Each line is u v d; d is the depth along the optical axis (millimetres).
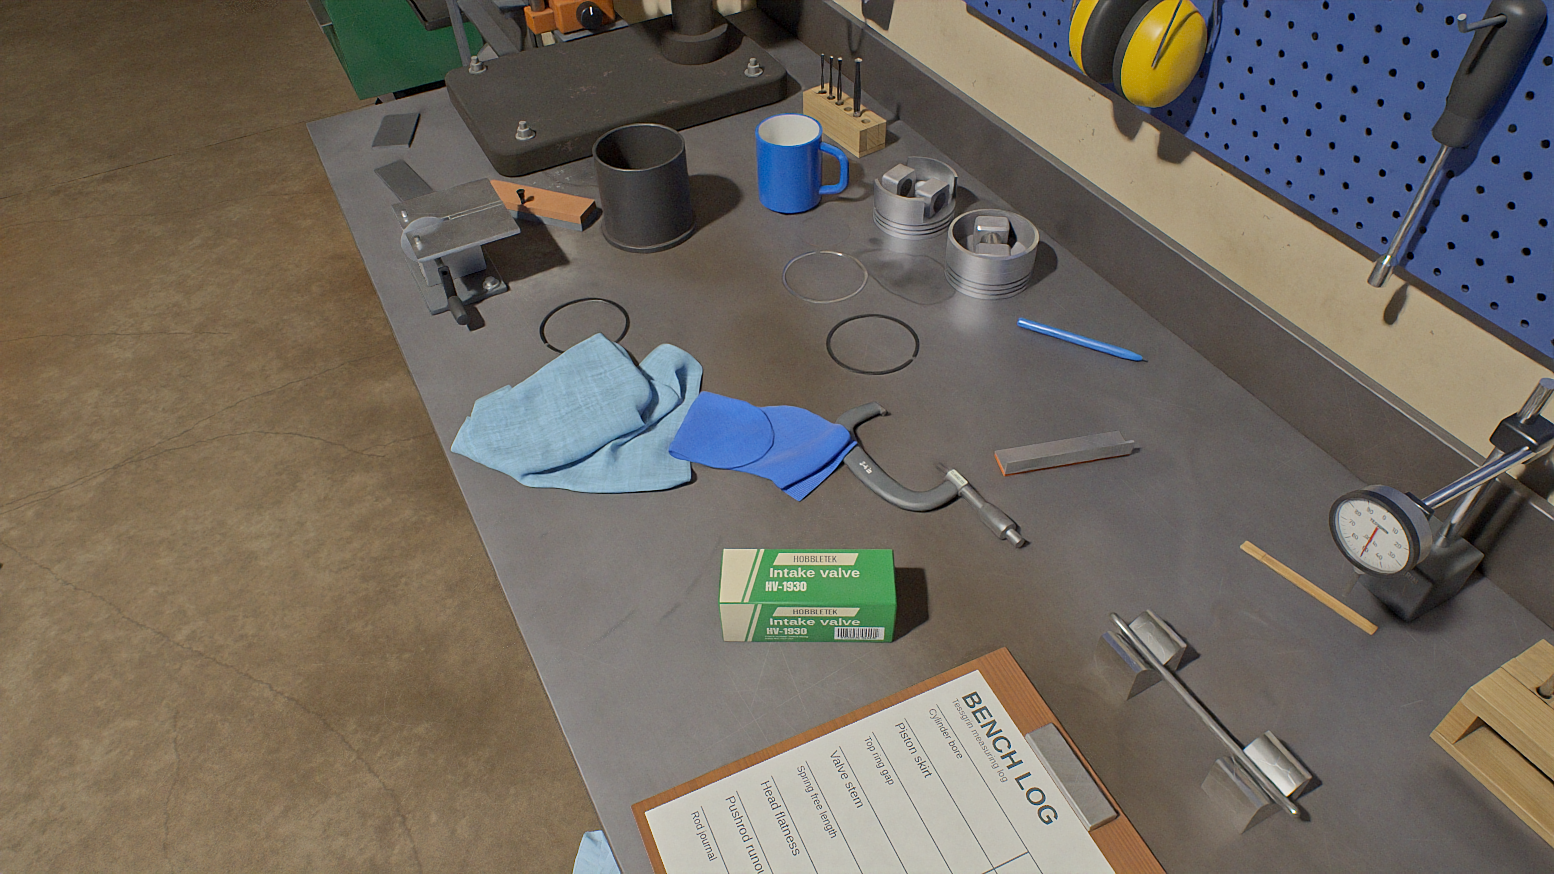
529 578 904
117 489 2232
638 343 1122
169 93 3526
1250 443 987
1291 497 939
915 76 1368
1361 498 679
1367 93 820
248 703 1851
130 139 3311
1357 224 878
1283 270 986
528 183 1358
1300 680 808
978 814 737
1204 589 871
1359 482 948
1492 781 736
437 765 1755
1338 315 948
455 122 1480
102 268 2814
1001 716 791
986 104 1308
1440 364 874
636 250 1236
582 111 1408
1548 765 690
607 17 1589
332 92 3491
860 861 717
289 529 2136
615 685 826
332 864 1642
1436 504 691
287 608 1995
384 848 1657
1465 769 753
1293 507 930
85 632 1972
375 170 1383
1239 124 941
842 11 1486
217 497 2206
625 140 1246
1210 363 1068
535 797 1708
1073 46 984
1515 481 826
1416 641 829
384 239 1279
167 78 3606
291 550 2096
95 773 1766
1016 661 829
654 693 820
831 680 823
